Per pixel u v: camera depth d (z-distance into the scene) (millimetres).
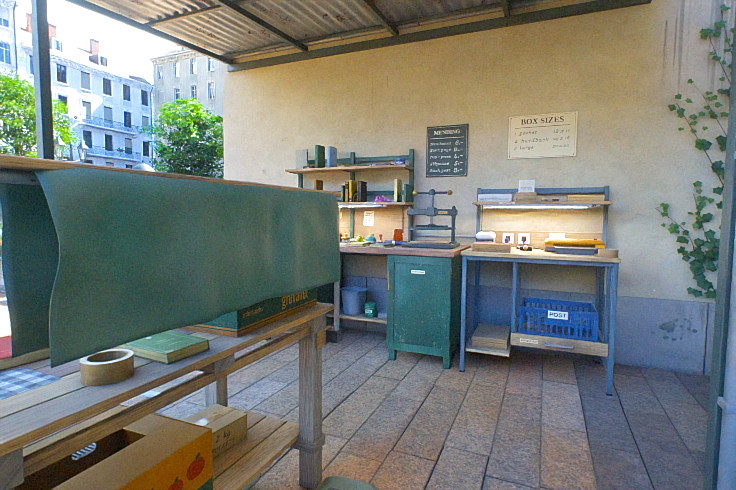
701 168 2847
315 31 3705
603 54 3038
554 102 3187
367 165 3676
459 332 3249
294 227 1262
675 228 2898
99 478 1011
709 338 2870
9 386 879
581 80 3105
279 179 4247
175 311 868
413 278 2992
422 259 2950
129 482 995
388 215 3738
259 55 4254
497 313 3434
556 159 3205
